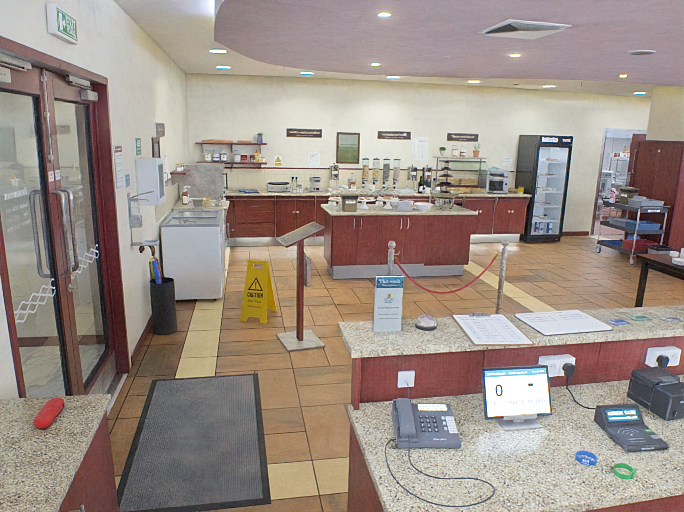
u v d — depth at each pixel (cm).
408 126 900.7
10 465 140.9
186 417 331.9
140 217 417.8
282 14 317.1
